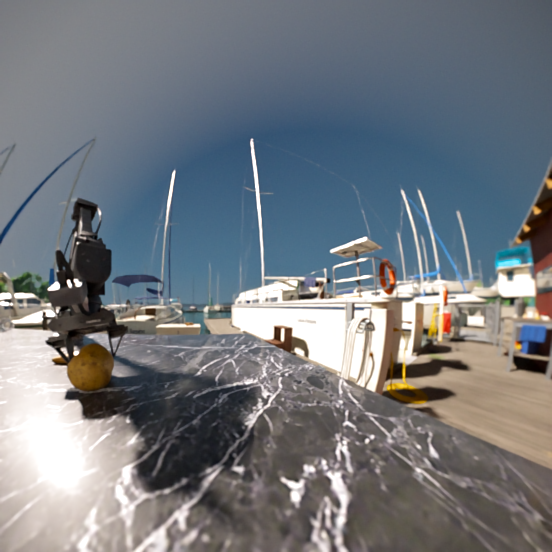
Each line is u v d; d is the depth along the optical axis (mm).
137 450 91
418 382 1003
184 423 136
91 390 156
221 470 81
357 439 86
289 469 76
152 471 74
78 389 157
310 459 81
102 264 190
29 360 193
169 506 50
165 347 445
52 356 246
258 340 558
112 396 163
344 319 1890
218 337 621
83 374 147
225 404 176
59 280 122
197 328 3404
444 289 1924
